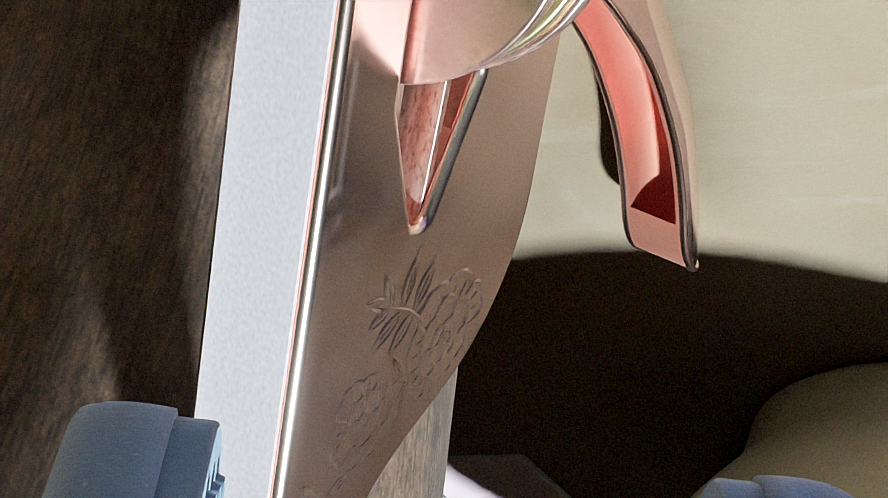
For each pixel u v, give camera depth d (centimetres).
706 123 32.0
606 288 38.1
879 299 36.0
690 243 32.3
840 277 35.6
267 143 22.0
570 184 34.8
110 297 27.7
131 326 27.5
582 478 47.4
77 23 29.7
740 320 38.0
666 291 37.6
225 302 23.2
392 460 29.7
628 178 31.9
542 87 25.4
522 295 39.2
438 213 24.3
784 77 30.3
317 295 22.6
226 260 23.0
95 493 13.0
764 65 30.2
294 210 22.1
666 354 40.1
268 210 22.3
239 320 23.1
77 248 28.0
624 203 32.4
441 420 31.8
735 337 38.7
